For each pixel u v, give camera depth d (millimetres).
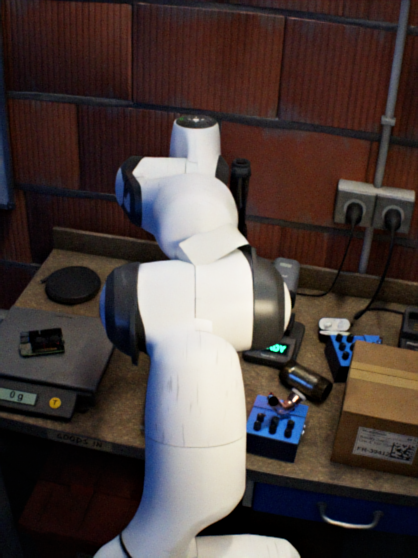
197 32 1526
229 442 759
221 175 1182
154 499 773
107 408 1419
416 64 1461
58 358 1465
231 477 767
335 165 1632
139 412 1415
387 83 1499
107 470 1841
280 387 1490
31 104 1706
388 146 1578
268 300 818
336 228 1722
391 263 1740
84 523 1698
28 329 1535
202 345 759
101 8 1537
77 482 1802
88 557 1732
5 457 2384
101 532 1680
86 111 1688
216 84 1584
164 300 810
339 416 1359
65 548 1730
